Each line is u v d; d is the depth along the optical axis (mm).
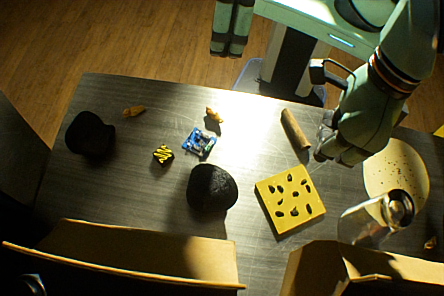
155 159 582
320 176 591
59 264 253
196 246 315
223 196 494
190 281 209
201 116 626
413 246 541
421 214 570
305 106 653
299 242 537
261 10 908
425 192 588
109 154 580
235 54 493
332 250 339
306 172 583
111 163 573
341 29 834
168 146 595
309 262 409
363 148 326
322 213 561
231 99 647
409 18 219
